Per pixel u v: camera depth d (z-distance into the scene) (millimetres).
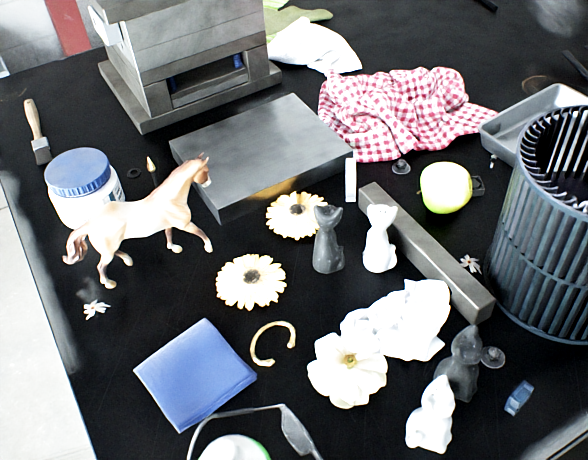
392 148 981
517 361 722
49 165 897
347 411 692
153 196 778
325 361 725
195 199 955
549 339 740
